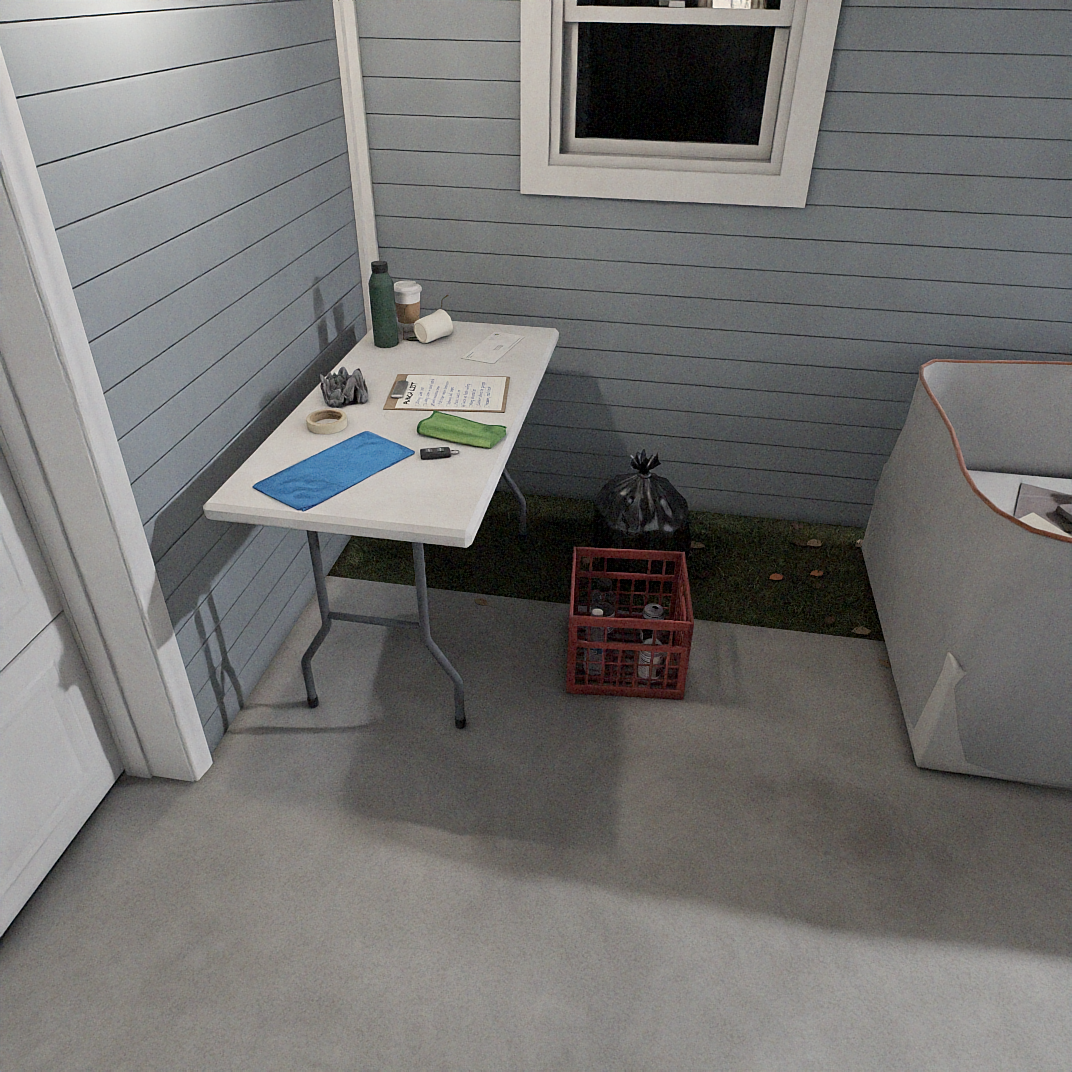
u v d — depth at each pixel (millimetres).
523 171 2630
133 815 2039
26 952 1755
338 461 1978
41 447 1618
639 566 2691
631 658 2521
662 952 1769
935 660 2083
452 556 2939
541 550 2989
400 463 1981
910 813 2067
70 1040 1613
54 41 1413
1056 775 2082
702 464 3098
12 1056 1588
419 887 1888
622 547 2682
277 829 2011
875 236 2575
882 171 2475
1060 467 2730
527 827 2022
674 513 2673
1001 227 2501
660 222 2661
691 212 2629
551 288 2837
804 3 2283
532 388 2359
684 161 2548
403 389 2298
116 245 1622
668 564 2711
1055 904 1870
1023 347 2677
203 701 2129
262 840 1985
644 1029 1641
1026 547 1792
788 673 2474
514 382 2373
